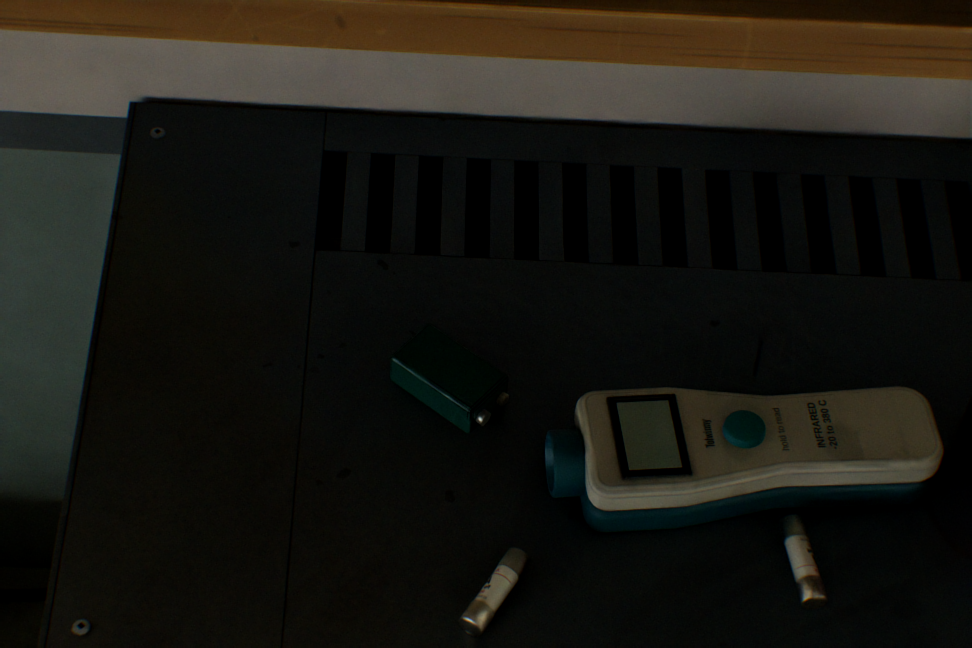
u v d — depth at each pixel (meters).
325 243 0.965
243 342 0.891
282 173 0.954
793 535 0.834
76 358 1.132
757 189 1.013
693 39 0.598
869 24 0.593
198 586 0.815
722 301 0.921
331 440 0.862
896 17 0.595
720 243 1.043
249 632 0.803
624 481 0.821
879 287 0.932
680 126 0.991
